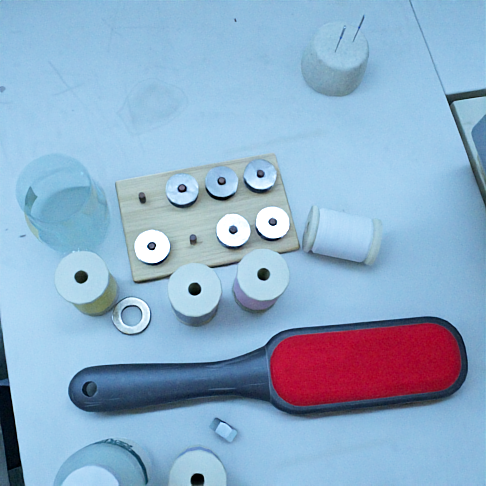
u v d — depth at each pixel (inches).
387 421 14.00
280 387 13.18
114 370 13.02
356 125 16.17
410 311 14.83
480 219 15.75
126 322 14.06
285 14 16.98
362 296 14.82
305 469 13.51
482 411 14.29
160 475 13.16
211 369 13.21
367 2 17.40
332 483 13.48
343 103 16.33
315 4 17.19
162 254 14.01
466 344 14.73
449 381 13.59
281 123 15.96
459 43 17.32
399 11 17.43
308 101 16.23
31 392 13.39
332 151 15.87
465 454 13.95
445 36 17.34
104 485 9.40
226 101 15.98
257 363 13.35
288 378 13.21
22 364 13.54
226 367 13.26
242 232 14.36
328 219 14.06
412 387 13.46
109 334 13.94
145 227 14.52
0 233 14.35
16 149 15.00
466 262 15.36
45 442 13.11
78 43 16.04
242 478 13.32
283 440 13.65
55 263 14.28
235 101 16.01
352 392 13.28
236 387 13.16
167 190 14.47
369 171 15.81
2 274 14.08
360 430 13.88
